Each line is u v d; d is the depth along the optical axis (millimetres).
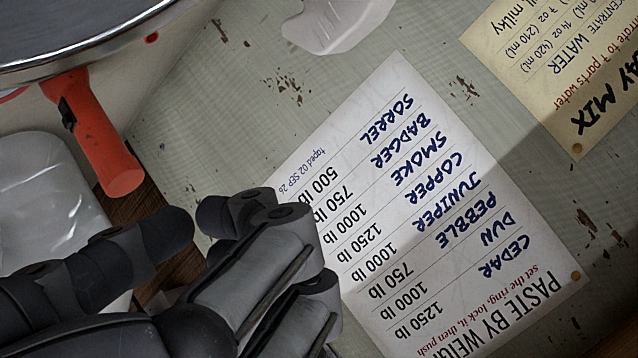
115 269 147
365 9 280
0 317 97
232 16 545
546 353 415
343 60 489
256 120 538
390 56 466
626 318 380
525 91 412
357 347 500
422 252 464
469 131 437
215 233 167
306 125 511
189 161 583
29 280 118
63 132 550
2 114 460
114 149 411
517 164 420
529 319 421
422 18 450
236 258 116
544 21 399
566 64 394
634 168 373
